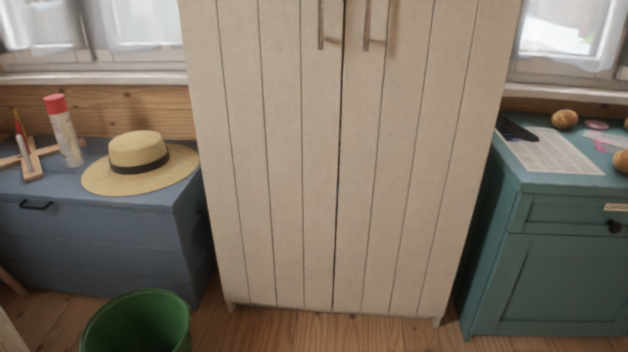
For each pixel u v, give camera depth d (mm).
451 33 753
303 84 840
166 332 1103
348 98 845
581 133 1092
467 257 1214
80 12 1192
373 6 744
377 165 922
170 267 1175
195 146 1365
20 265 1265
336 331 1225
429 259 1055
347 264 1093
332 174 947
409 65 795
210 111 894
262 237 1073
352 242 1050
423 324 1245
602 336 1091
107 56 1261
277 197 999
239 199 1014
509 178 897
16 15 1223
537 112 1265
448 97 820
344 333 1218
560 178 849
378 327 1237
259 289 1182
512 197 906
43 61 1290
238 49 814
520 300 1049
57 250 1198
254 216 1038
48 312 1260
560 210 887
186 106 1388
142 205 1043
